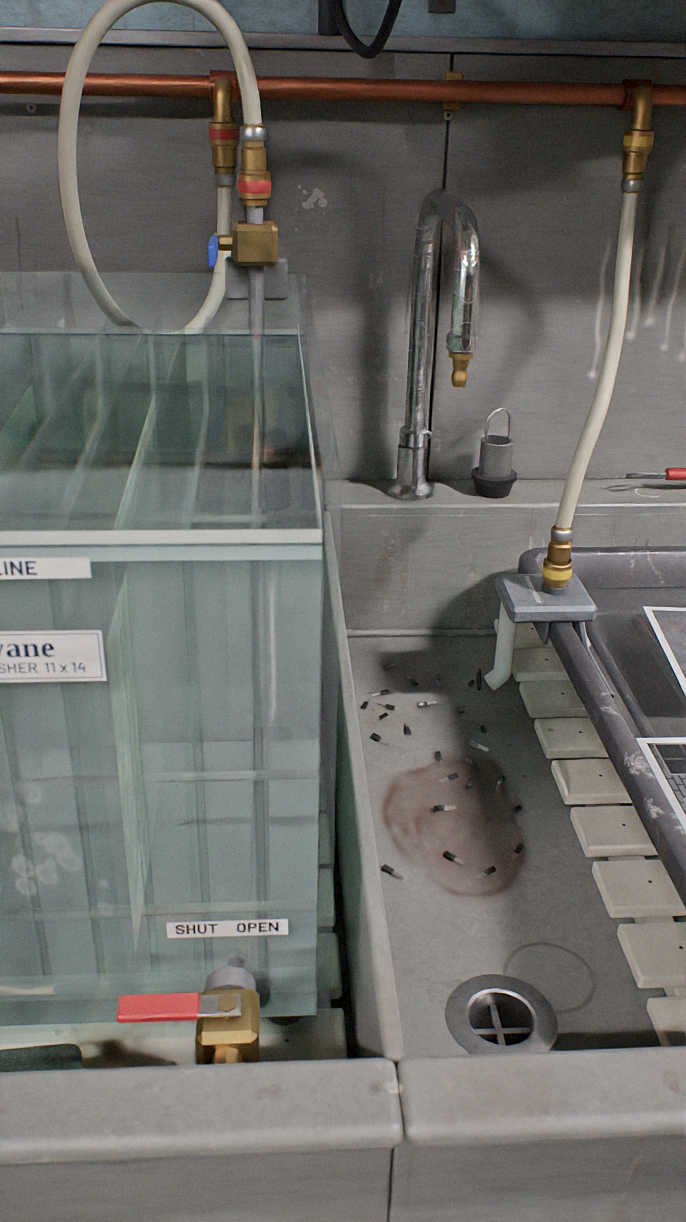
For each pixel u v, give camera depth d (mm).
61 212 948
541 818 834
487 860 789
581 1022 657
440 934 721
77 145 923
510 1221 502
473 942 715
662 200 975
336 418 1055
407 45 897
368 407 1052
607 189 967
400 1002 668
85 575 441
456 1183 485
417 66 910
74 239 799
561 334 1029
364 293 999
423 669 1036
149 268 976
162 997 527
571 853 797
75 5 882
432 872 776
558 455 1089
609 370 856
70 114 731
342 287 995
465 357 762
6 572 438
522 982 682
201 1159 466
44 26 888
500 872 777
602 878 735
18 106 906
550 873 777
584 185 964
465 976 688
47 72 867
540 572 979
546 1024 653
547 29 912
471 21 906
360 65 907
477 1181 485
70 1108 432
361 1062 455
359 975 594
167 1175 470
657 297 1017
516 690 1004
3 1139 420
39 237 957
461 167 951
